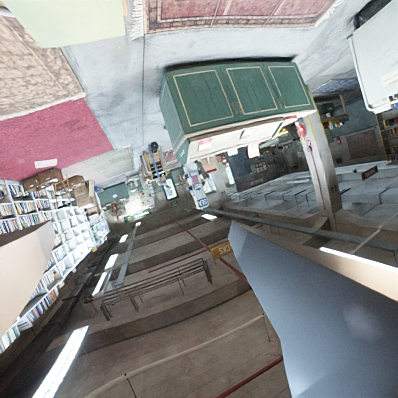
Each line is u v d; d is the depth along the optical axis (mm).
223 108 1941
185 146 1998
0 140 1838
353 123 6633
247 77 2018
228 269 4374
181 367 2008
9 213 2900
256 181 11335
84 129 2584
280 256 67
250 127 1998
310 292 54
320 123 3597
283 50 2015
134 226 13533
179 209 14737
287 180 12221
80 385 2110
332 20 1674
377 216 3788
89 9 273
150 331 2873
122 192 11651
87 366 2348
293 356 58
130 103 2410
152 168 5652
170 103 1985
